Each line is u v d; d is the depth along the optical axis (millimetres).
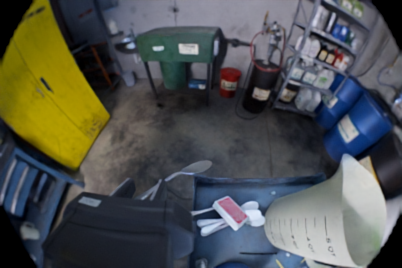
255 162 1267
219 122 1598
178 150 1353
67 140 950
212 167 1240
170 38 1063
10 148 294
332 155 1241
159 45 1137
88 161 1217
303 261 201
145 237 56
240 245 259
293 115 1713
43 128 662
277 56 1478
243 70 1811
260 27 1237
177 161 1276
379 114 597
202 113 1692
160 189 124
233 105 1800
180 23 1394
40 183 716
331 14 602
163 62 1389
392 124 507
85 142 1203
